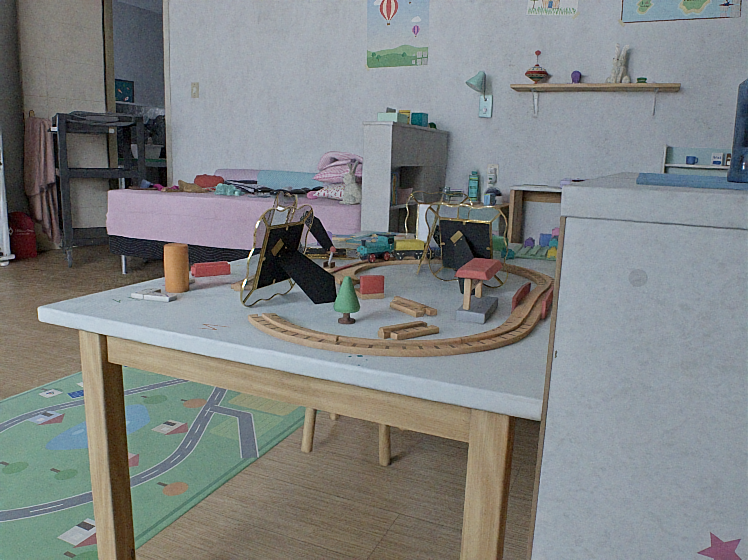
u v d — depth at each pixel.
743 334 0.385
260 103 4.459
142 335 0.812
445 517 1.388
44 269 4.079
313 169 4.373
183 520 1.340
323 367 0.701
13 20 4.471
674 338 0.403
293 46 4.269
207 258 3.668
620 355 0.420
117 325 0.829
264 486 1.495
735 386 0.392
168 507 1.380
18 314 2.950
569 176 3.664
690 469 0.413
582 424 0.439
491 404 0.624
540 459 0.461
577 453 0.444
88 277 3.868
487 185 3.763
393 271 1.268
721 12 3.186
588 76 3.521
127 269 4.170
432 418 0.715
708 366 0.397
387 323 0.868
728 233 0.379
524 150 3.747
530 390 0.628
